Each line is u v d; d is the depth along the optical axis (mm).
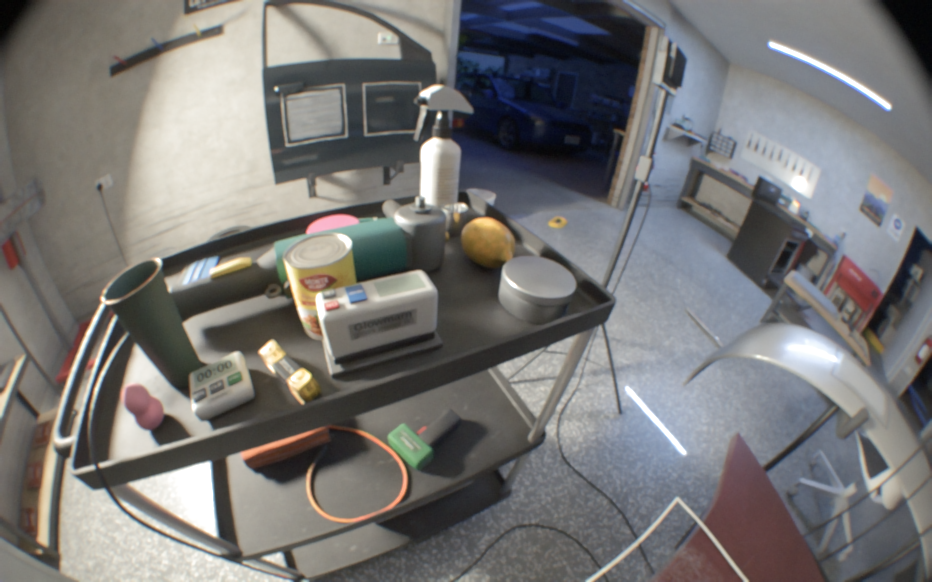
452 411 697
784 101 2075
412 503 558
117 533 660
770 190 2297
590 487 1092
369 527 842
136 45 671
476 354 331
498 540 946
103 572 509
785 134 2324
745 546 203
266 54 1084
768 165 2790
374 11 1289
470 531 967
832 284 2151
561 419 1319
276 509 527
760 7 801
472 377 820
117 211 1225
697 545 217
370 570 841
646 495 1056
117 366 293
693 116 3011
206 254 495
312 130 1434
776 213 2143
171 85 997
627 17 2101
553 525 986
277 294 358
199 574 690
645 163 807
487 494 949
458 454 662
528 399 1389
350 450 646
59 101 489
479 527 978
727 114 3035
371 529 838
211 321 374
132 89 844
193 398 254
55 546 431
